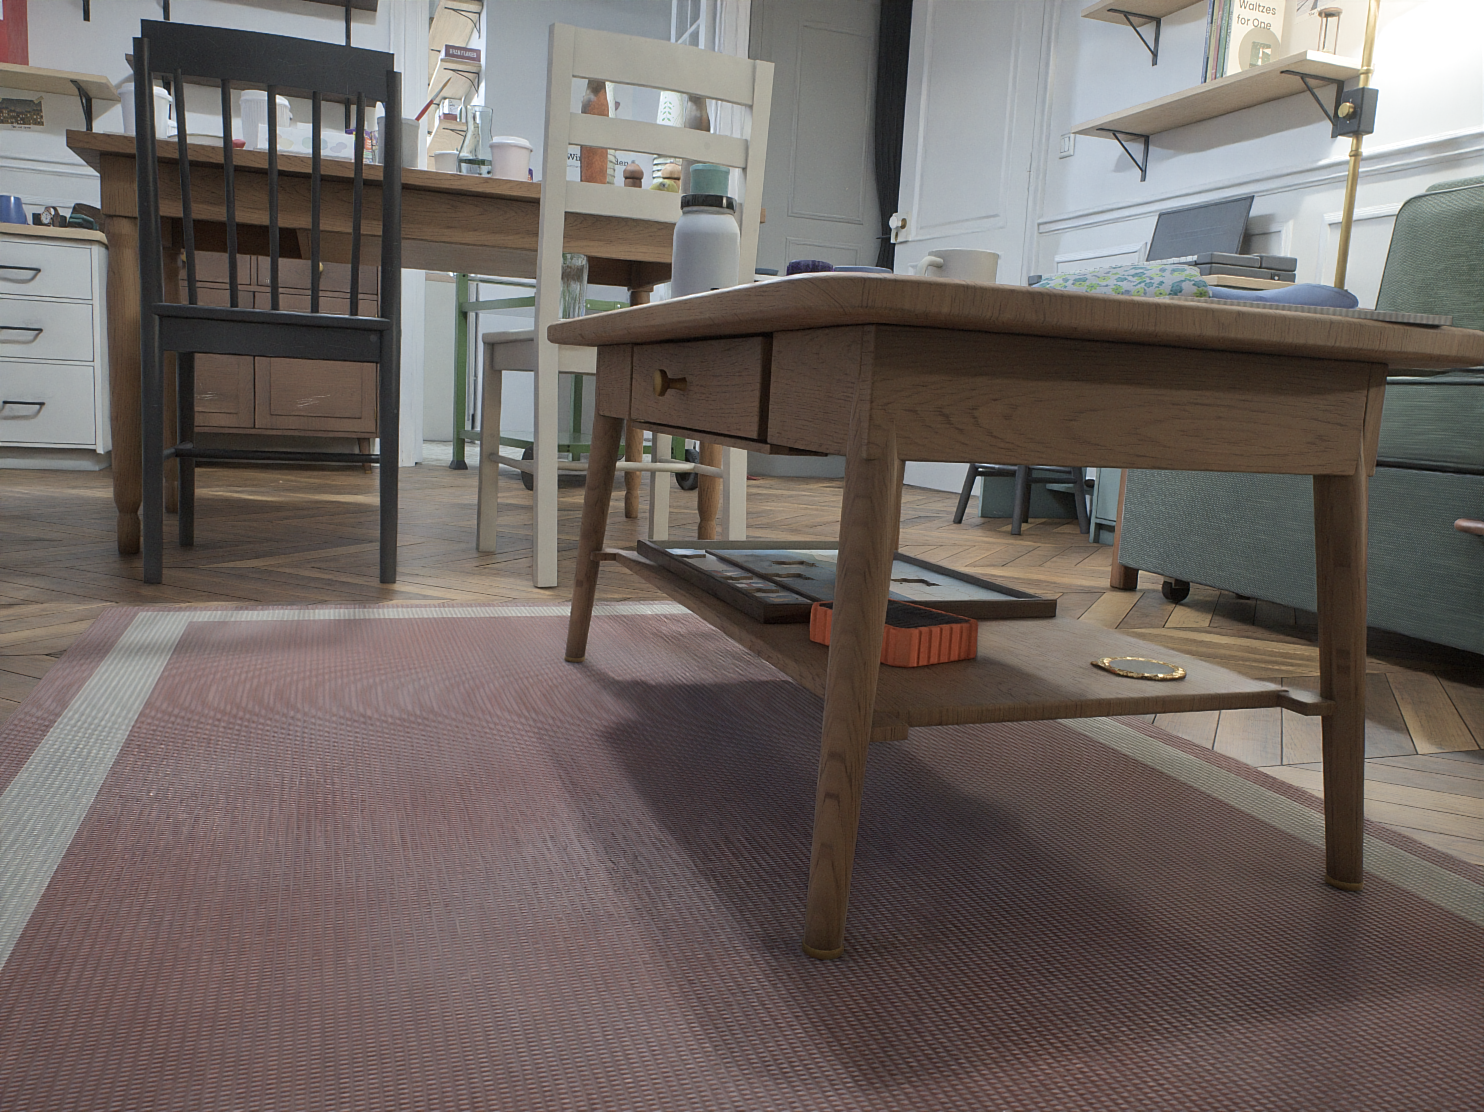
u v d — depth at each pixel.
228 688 1.278
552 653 1.526
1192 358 0.790
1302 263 3.033
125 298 2.077
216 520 2.671
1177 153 3.479
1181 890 0.875
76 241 3.524
